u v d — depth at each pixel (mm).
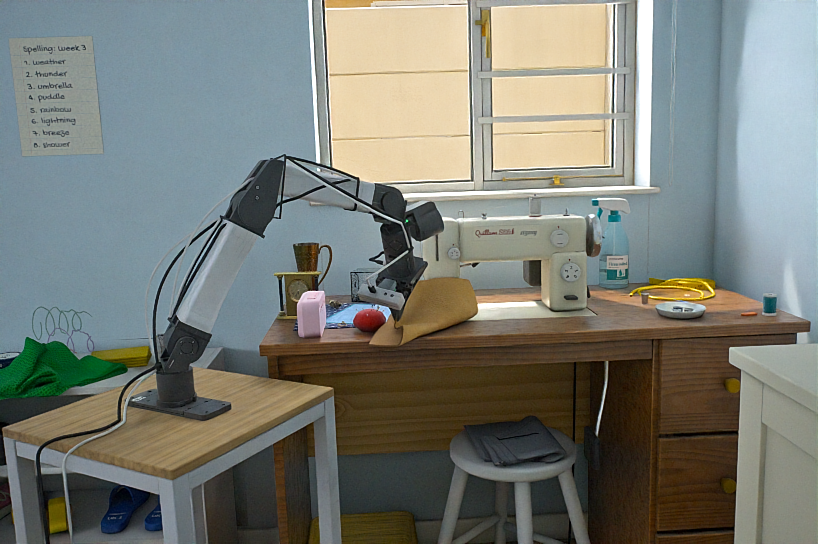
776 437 891
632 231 2019
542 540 1837
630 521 1706
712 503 1565
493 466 1589
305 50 1905
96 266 1971
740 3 1836
